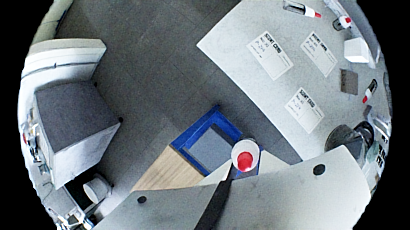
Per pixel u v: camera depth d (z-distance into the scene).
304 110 0.325
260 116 1.238
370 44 0.180
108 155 1.728
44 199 0.821
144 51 1.361
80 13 1.500
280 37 0.309
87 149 1.178
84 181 1.753
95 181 1.653
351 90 0.257
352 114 0.289
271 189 0.063
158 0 1.236
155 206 0.080
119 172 1.736
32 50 0.482
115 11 1.358
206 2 1.154
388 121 0.166
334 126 0.310
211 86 1.284
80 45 1.118
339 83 0.289
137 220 0.069
